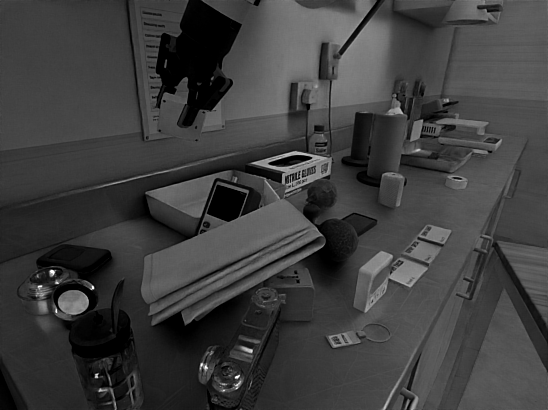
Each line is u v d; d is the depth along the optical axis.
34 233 0.574
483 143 1.431
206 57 0.453
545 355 0.396
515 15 2.043
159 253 0.470
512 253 0.564
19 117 0.528
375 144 0.951
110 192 0.661
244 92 0.895
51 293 0.434
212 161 0.849
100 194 0.646
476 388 1.366
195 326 0.424
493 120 2.277
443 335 0.938
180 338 0.404
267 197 0.653
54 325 0.418
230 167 0.905
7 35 0.490
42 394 0.330
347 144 1.413
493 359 1.509
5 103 0.510
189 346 0.393
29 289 0.428
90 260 0.533
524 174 2.254
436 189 0.949
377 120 0.930
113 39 0.604
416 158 1.157
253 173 0.875
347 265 0.565
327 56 1.101
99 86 0.608
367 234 0.675
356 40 1.276
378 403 0.329
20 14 0.494
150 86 0.677
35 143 0.555
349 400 0.332
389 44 1.514
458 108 2.392
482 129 1.702
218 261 0.414
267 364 0.351
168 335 0.408
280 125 1.056
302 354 0.385
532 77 2.078
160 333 0.411
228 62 0.825
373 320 0.440
